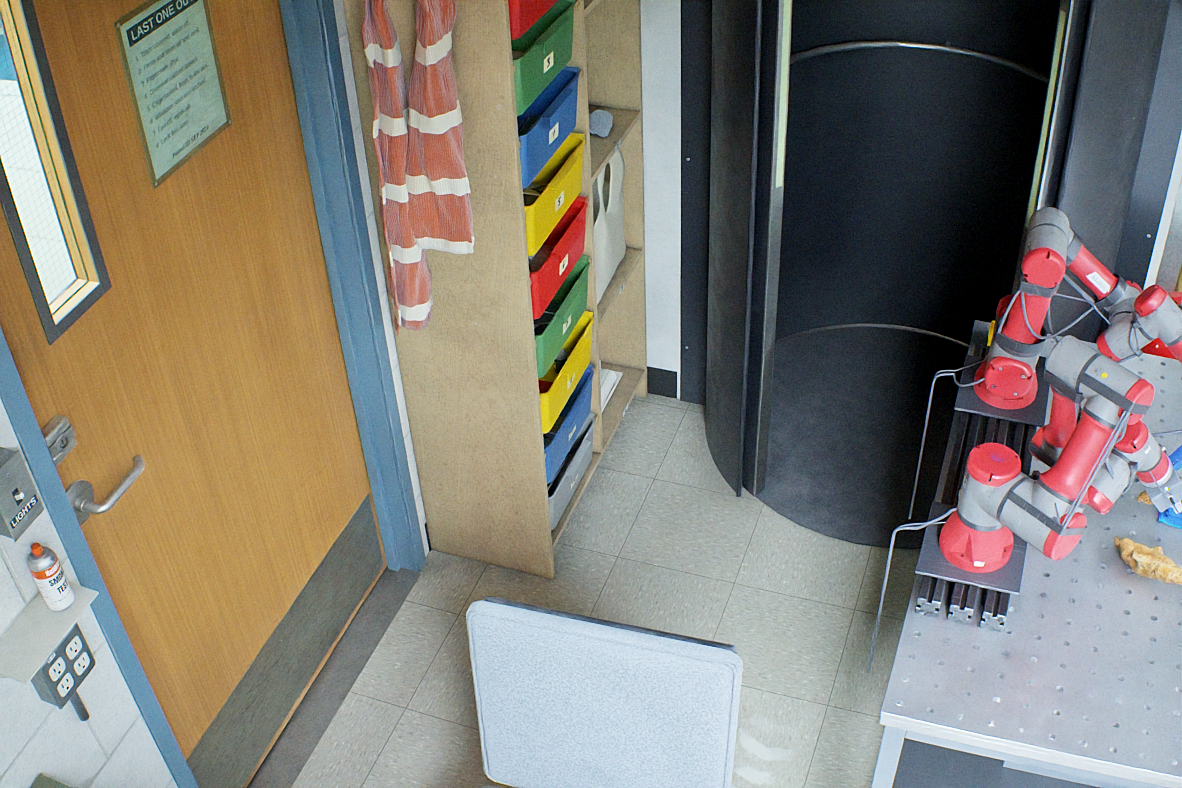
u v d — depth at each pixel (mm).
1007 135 3344
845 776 2666
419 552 3157
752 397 3154
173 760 2213
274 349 2476
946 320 3824
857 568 3143
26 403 1686
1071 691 1945
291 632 2756
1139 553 2110
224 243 2235
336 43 2298
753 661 2928
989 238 3565
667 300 3476
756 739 2755
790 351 3833
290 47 2277
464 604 3096
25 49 1660
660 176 3232
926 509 3287
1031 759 1906
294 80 2323
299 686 2836
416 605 3097
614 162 3047
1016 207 3438
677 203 3267
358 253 2573
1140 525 2225
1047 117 2425
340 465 2845
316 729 2802
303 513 2717
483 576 3167
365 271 2601
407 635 3023
